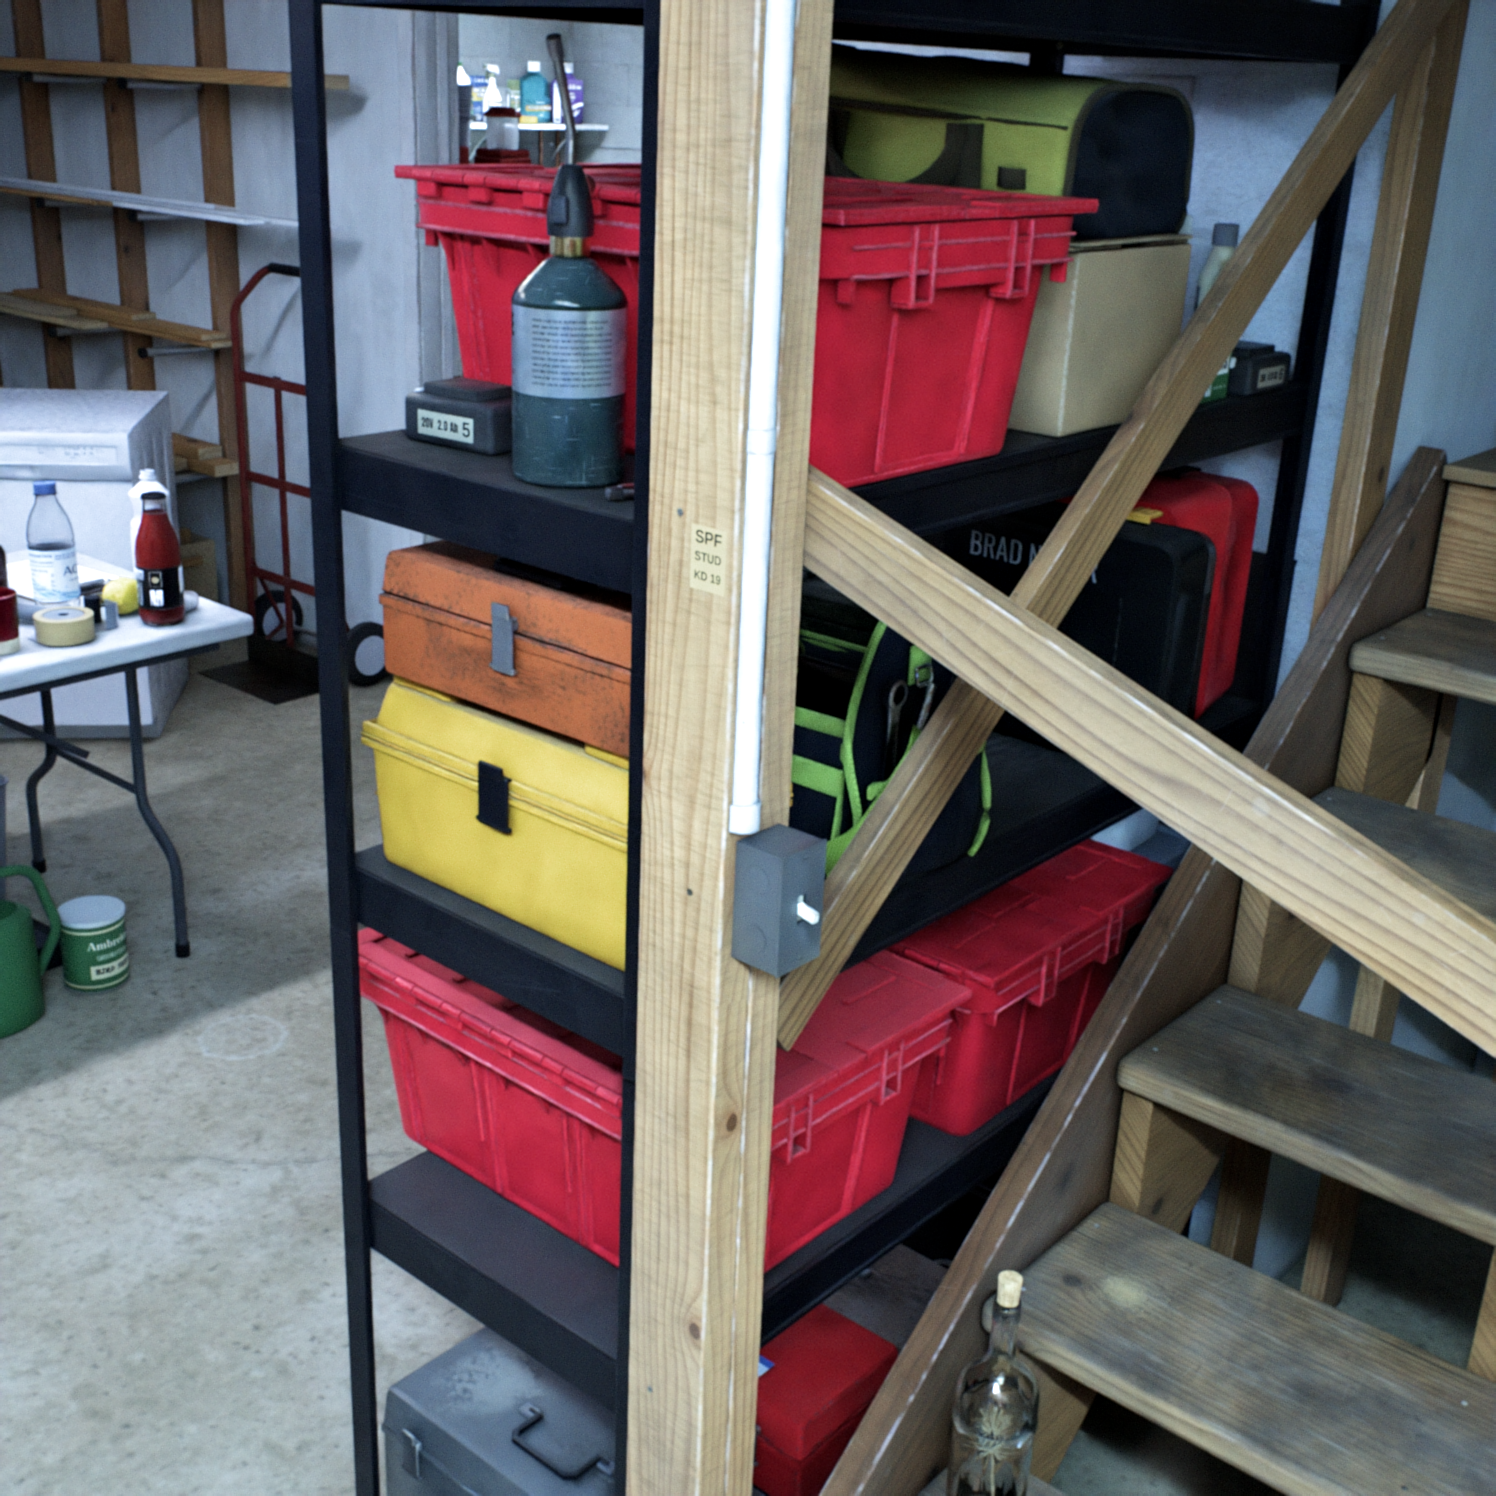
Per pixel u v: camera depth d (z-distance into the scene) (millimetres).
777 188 1191
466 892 1732
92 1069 3344
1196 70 2327
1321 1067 2006
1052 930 2069
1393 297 2145
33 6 5898
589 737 1554
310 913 3990
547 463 1503
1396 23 1902
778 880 1346
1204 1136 2170
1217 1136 2206
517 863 1664
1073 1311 1891
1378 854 1093
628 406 1637
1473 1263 2959
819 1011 1874
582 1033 1621
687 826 1377
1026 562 2117
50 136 6056
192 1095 3275
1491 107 2261
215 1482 2391
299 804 4568
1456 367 2411
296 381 5498
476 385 1656
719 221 1210
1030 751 2193
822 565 1327
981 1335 1932
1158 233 1905
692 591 1312
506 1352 2195
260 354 5586
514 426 1519
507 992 1681
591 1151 1808
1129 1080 2002
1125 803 2158
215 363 5606
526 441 1507
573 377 1476
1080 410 1838
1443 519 2350
